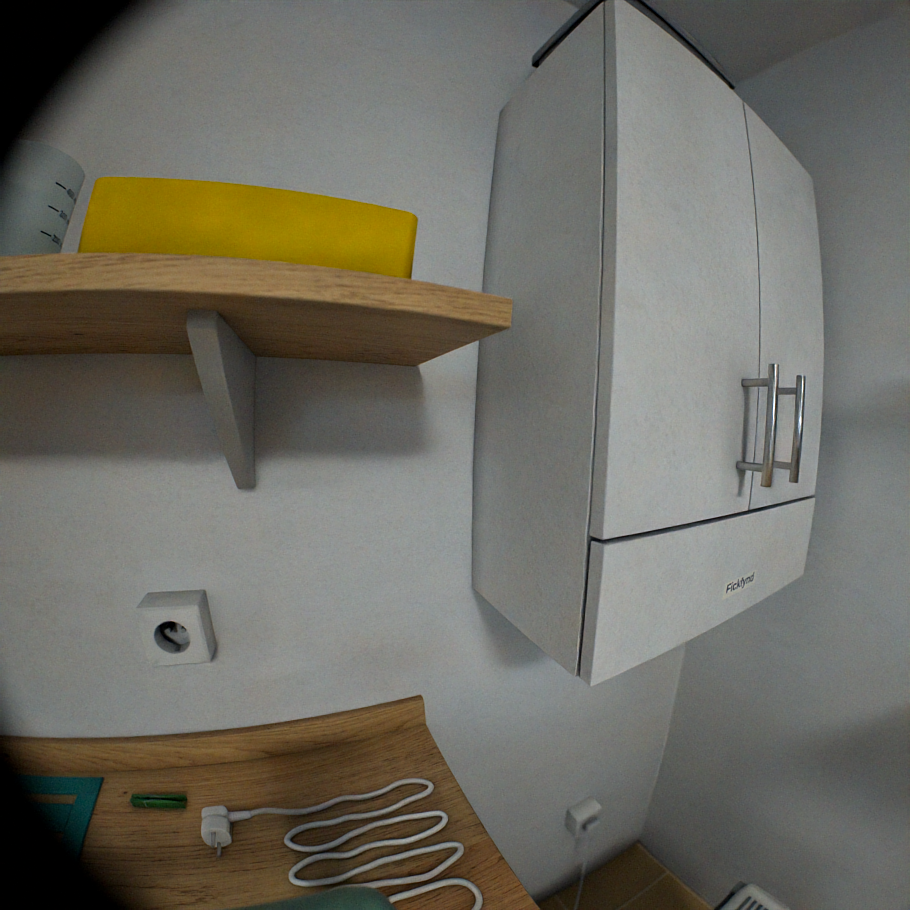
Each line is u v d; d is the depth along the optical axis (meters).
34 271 0.098
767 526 0.488
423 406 0.490
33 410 0.228
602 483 0.318
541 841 0.712
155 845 0.199
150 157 0.256
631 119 0.292
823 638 0.616
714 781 0.779
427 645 0.523
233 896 0.188
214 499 0.359
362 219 0.235
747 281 0.412
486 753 0.599
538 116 0.390
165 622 0.328
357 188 0.402
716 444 0.398
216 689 0.361
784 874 0.569
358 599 0.463
